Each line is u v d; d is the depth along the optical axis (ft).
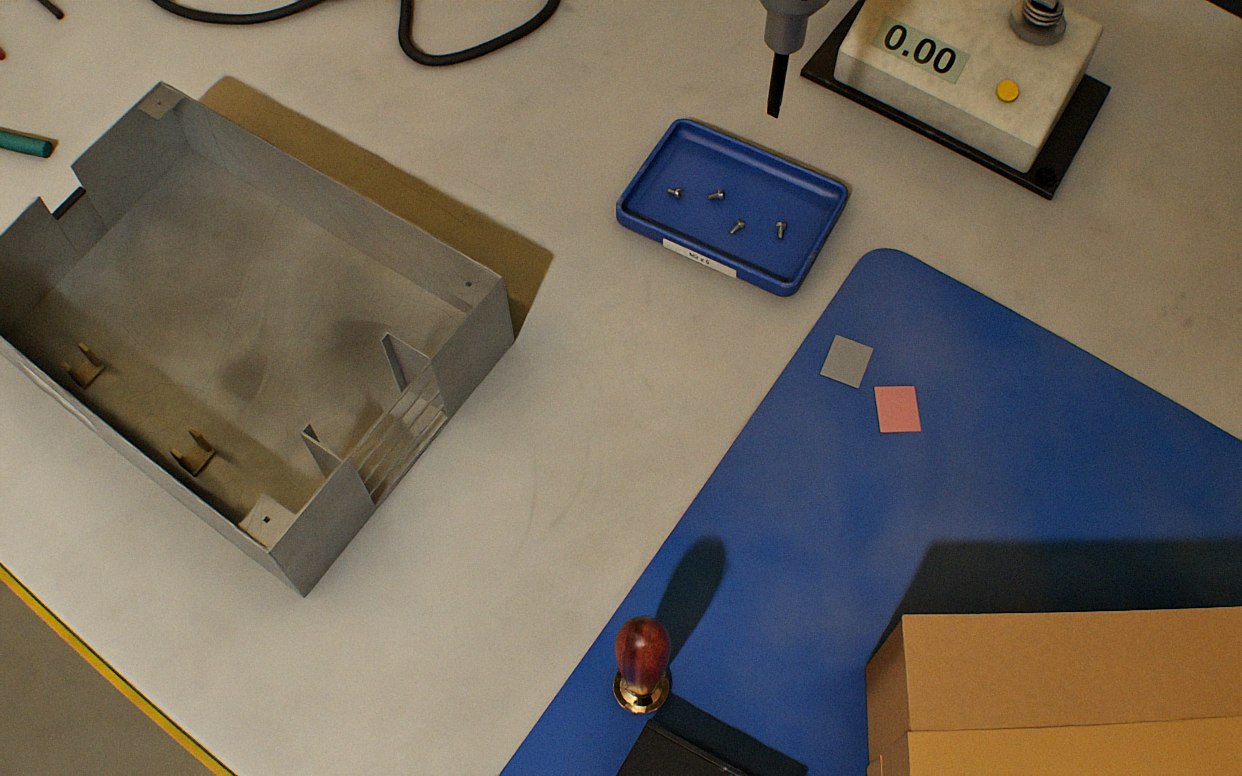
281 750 1.593
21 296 1.920
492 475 1.809
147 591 1.710
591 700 1.627
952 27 2.066
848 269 1.997
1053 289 1.978
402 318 1.946
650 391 1.881
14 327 1.941
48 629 4.658
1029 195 2.081
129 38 2.312
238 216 2.058
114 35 2.319
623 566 1.734
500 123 2.165
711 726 1.608
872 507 1.772
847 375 1.884
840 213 2.033
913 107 2.126
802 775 1.572
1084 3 2.349
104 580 1.718
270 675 1.648
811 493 1.784
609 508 1.781
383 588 1.717
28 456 1.824
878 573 1.719
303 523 1.578
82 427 1.851
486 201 2.073
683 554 1.736
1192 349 1.918
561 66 2.238
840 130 2.155
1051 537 1.743
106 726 4.456
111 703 4.506
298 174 1.912
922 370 1.890
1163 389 1.878
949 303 1.955
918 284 1.974
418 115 2.178
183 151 2.122
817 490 1.786
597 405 1.868
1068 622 1.411
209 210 2.067
